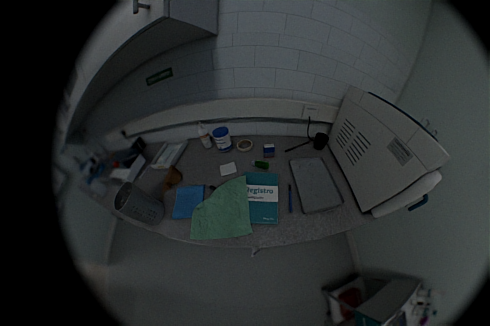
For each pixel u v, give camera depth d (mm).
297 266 835
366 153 375
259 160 531
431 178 140
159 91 296
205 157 498
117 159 212
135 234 513
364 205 374
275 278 735
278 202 401
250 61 342
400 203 225
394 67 319
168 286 351
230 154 534
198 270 622
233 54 302
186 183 384
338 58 346
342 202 422
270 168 507
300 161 557
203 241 259
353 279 665
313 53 335
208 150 534
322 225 356
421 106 327
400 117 213
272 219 339
